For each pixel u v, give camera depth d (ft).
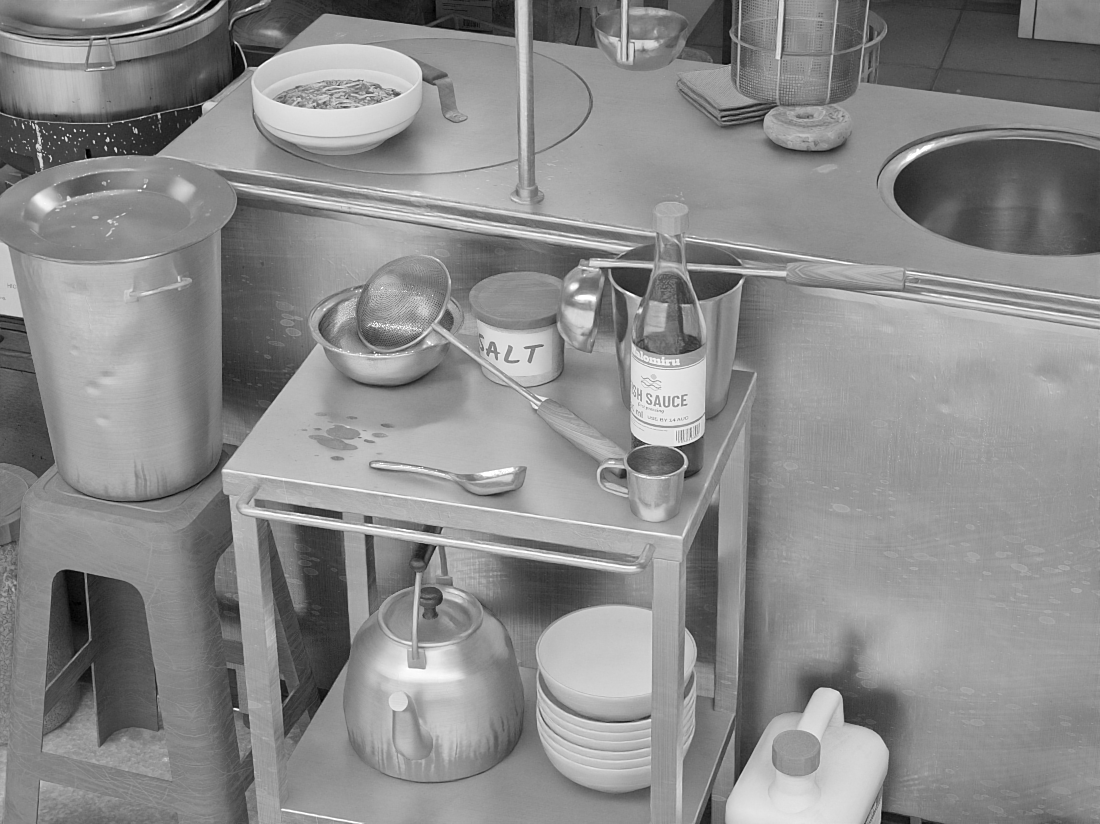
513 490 7.367
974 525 8.061
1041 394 7.749
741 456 8.015
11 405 9.622
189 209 8.159
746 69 8.221
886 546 8.216
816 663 8.544
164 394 8.096
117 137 8.987
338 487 7.401
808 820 8.023
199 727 8.444
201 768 8.498
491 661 8.165
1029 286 7.582
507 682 8.231
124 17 8.994
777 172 8.293
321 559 9.088
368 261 8.381
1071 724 8.303
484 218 8.117
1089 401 7.703
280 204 8.369
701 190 8.182
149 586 8.270
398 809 8.122
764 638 8.569
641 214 8.036
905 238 7.867
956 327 7.738
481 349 7.905
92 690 9.951
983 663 8.307
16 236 7.893
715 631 8.387
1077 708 8.264
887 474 8.081
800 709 8.663
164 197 8.243
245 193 8.287
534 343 7.798
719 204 8.091
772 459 8.206
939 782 8.607
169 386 8.091
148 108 9.022
